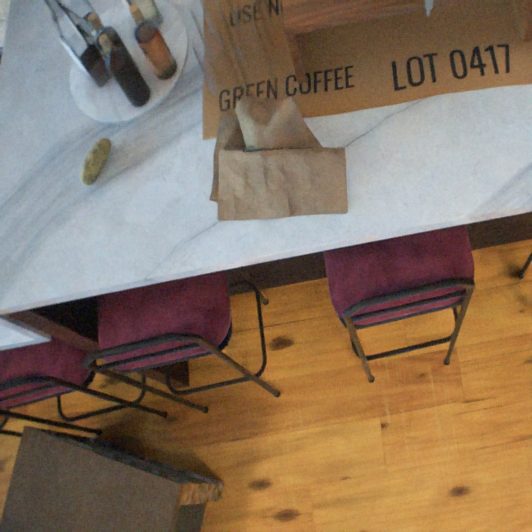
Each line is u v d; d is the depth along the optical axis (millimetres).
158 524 1560
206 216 1095
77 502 1594
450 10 1173
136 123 1169
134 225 1105
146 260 1082
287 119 1031
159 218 1103
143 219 1106
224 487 2004
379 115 1120
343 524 1937
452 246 1379
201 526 1825
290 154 1039
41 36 1267
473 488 1931
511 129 1087
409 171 1082
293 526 1949
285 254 1073
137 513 1572
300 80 1144
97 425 2103
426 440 1988
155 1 1239
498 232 2012
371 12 1001
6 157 1182
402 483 1957
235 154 1064
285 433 2038
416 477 1958
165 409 2098
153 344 1203
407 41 1160
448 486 1940
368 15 1007
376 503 1947
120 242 1098
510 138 1082
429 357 2065
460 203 1056
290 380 2087
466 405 2008
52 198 1141
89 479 1609
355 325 1412
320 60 1166
